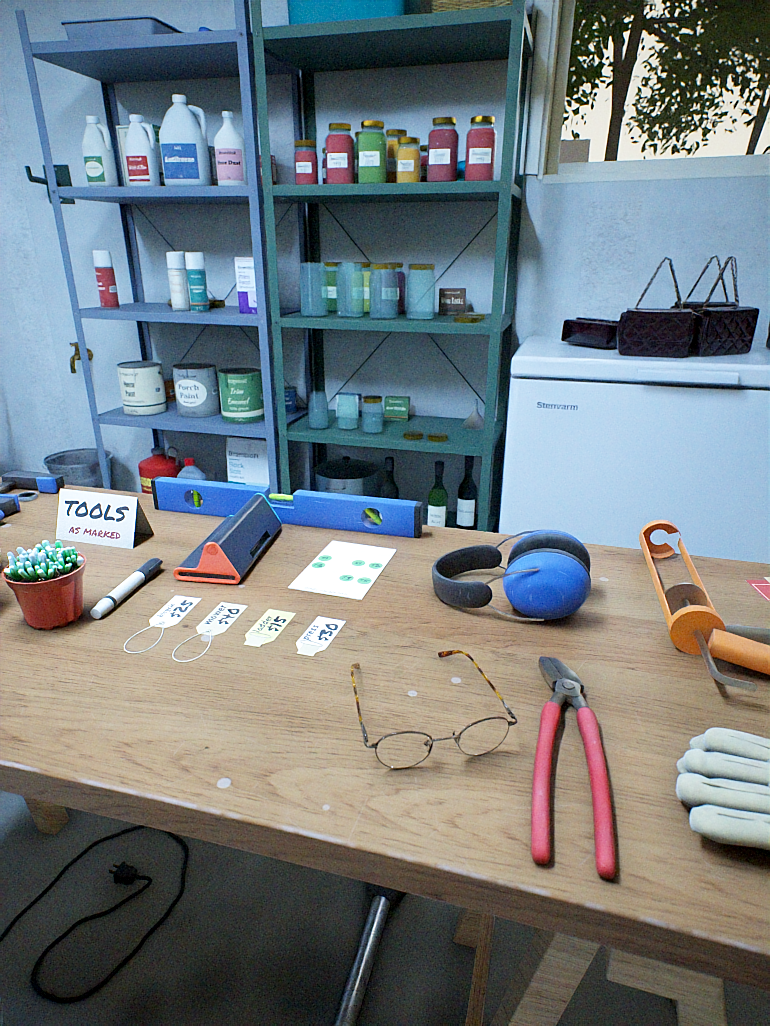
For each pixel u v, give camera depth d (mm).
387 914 1220
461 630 746
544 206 2252
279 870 1304
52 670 675
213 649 710
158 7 2359
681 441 1825
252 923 1205
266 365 2309
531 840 475
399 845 479
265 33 1932
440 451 2253
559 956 585
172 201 2433
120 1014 1070
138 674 669
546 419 1902
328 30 1885
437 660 692
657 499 1900
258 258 2177
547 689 648
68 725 599
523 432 1934
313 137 2367
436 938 1180
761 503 1829
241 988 1103
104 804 540
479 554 860
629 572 883
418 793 524
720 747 533
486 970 862
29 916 1222
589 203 2212
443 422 2531
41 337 2994
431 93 2222
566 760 559
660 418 1817
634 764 556
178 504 1070
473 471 2669
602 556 928
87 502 963
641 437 1849
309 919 1211
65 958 1151
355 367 2643
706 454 1820
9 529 1008
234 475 2692
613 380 1822
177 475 2683
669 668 682
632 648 715
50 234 2795
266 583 849
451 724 600
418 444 2265
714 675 626
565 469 1940
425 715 611
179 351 2832
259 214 2126
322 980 1114
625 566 899
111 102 2518
